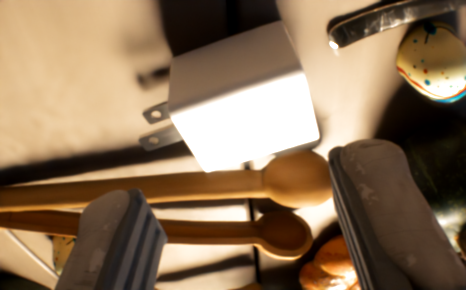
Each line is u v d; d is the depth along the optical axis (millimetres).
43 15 93
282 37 96
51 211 161
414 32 112
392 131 151
